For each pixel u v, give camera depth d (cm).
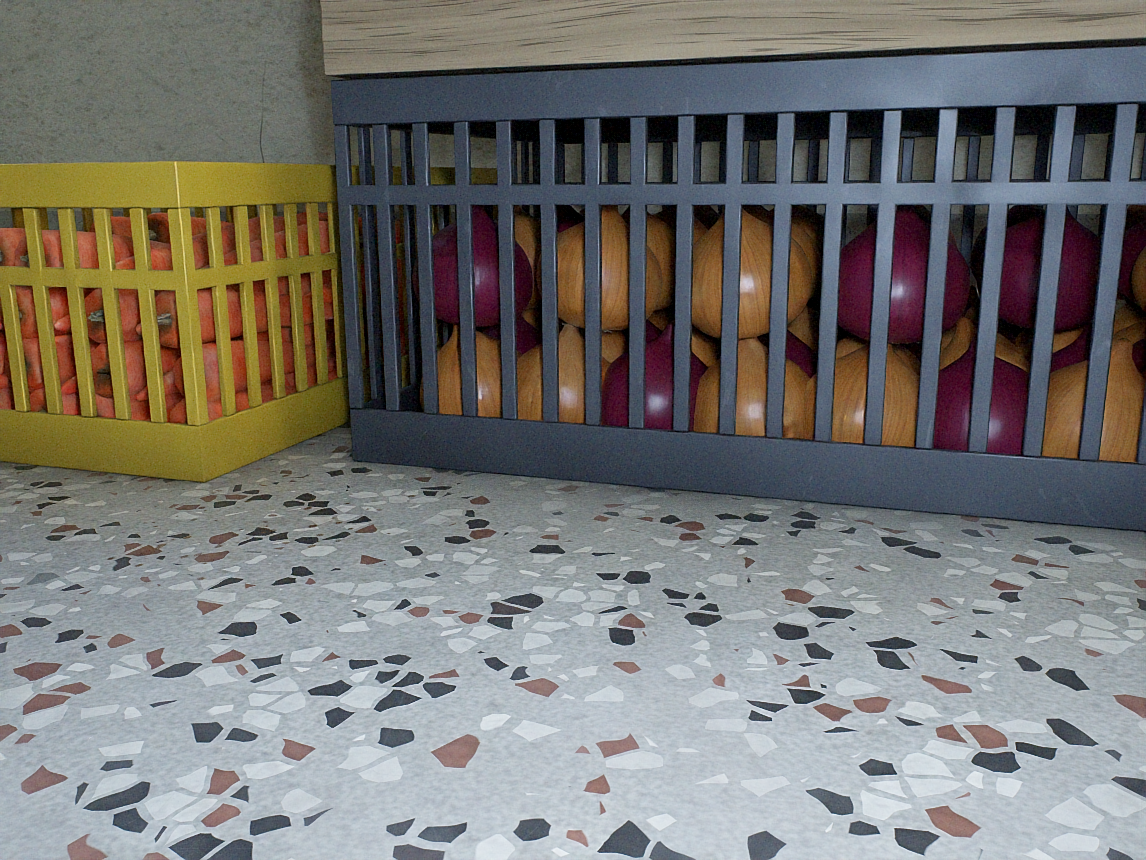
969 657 32.9
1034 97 42.1
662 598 37.8
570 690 31.0
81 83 111.8
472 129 65.7
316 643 34.2
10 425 56.2
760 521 46.2
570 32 47.4
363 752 27.7
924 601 37.3
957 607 36.8
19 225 76.3
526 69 49.8
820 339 47.0
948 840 23.8
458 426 54.0
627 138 80.7
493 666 32.5
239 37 104.4
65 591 38.8
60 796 25.8
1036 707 29.8
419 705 30.1
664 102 47.0
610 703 30.2
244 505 49.0
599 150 48.5
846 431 49.2
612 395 53.7
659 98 47.0
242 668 32.5
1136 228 59.7
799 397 51.1
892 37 43.1
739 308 49.7
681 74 46.4
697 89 46.4
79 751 27.8
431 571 40.6
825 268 46.3
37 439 55.7
